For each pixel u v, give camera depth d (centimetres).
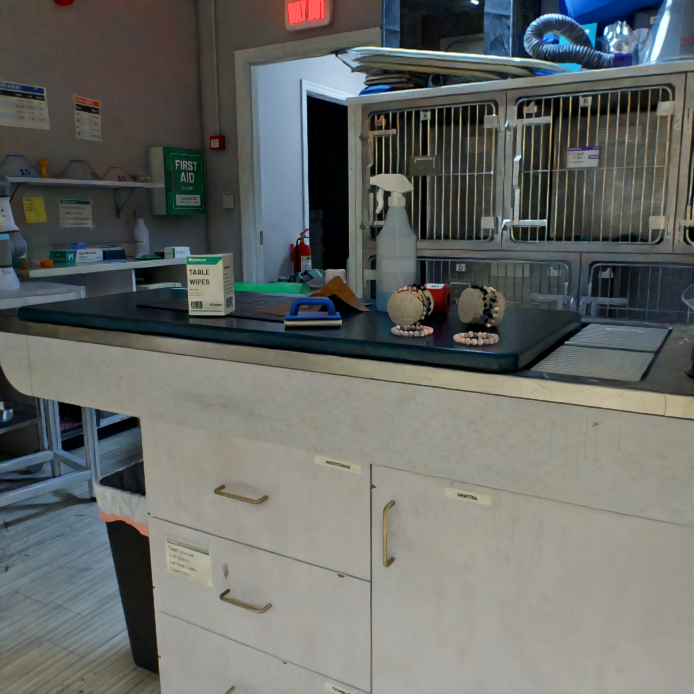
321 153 752.9
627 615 92.3
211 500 129.6
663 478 85.7
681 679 90.1
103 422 344.7
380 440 106.4
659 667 91.3
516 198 264.0
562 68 247.4
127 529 159.3
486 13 289.8
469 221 350.6
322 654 122.0
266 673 130.2
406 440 104.0
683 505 85.1
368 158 294.7
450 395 98.9
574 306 262.6
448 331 114.2
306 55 397.9
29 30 330.0
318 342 110.6
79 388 142.2
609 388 86.9
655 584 89.7
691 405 82.3
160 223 417.4
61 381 144.9
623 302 251.0
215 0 419.5
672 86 249.4
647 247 245.9
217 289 132.2
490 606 102.9
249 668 132.4
